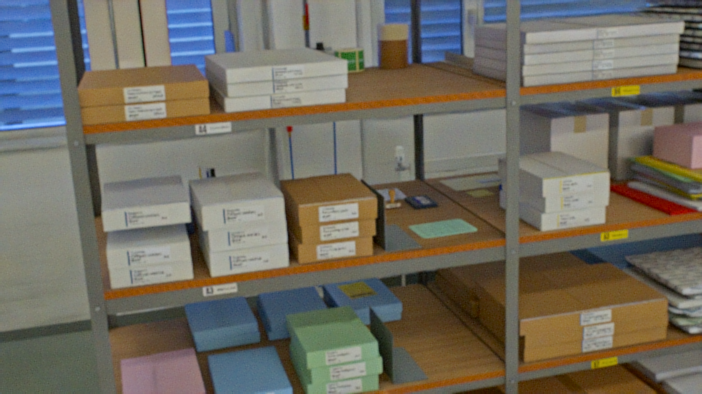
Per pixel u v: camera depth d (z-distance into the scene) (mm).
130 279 2275
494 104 2413
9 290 4187
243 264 2339
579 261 3236
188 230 2706
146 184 2444
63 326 4295
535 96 2440
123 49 2576
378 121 4484
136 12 2561
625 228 2629
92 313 2245
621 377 2952
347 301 3048
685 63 2681
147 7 2573
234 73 2208
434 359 2724
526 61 2425
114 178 4193
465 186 3127
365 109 2316
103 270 2415
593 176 2576
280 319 2931
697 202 2719
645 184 2957
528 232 2576
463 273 3168
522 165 2701
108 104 2155
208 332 2848
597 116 3030
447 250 2484
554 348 2691
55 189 4131
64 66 2081
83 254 2202
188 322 3101
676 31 2533
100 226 2842
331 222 2374
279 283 2369
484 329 2927
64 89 2094
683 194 2789
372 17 4495
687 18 2612
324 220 2367
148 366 2571
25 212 4119
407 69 2965
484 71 2691
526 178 2635
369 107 2318
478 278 3111
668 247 3303
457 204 2906
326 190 2472
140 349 2896
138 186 2425
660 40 2533
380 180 4566
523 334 2646
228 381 2530
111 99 2154
